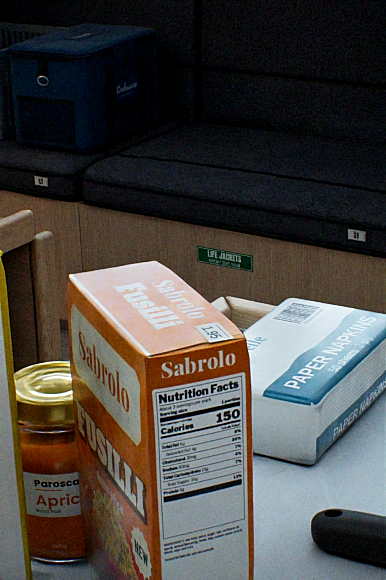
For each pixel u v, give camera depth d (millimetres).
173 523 627
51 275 1987
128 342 609
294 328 959
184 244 3063
